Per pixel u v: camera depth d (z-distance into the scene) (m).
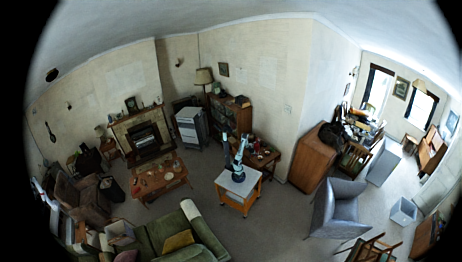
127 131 2.346
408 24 0.278
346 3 0.516
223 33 2.146
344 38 1.726
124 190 1.865
